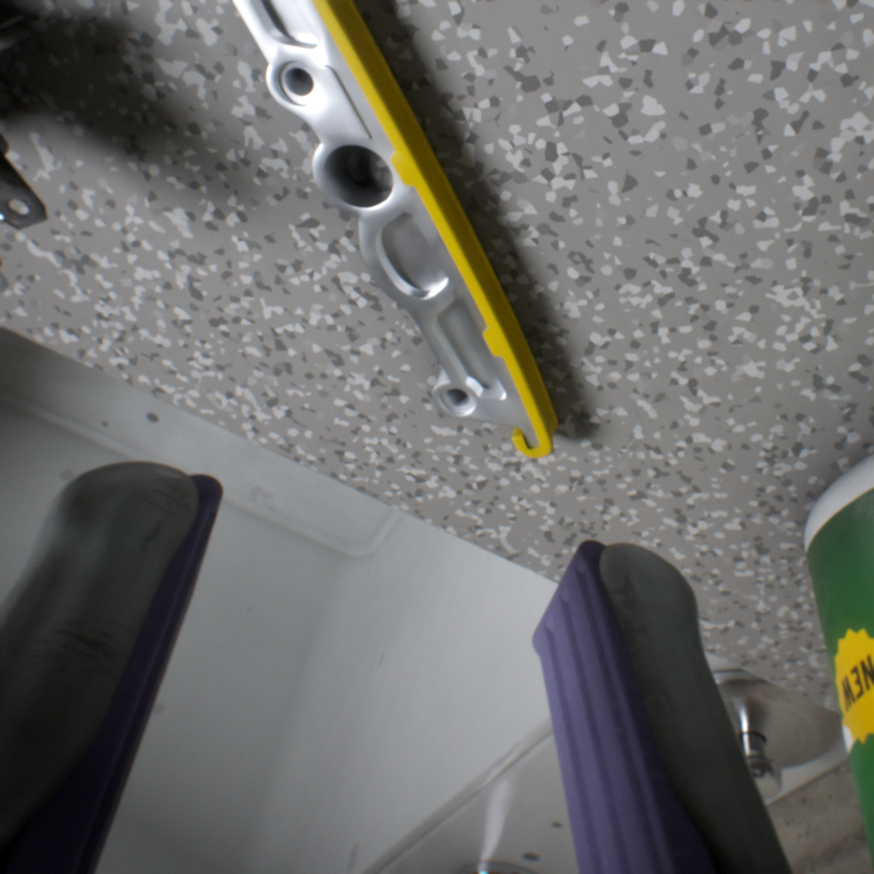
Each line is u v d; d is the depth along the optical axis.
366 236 0.155
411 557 0.637
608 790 0.065
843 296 0.159
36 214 0.136
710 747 0.064
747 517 0.194
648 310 0.166
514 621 0.399
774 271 0.158
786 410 0.176
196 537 0.065
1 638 0.053
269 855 0.572
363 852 0.433
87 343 0.190
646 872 0.057
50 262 0.178
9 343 0.688
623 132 0.146
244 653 0.668
